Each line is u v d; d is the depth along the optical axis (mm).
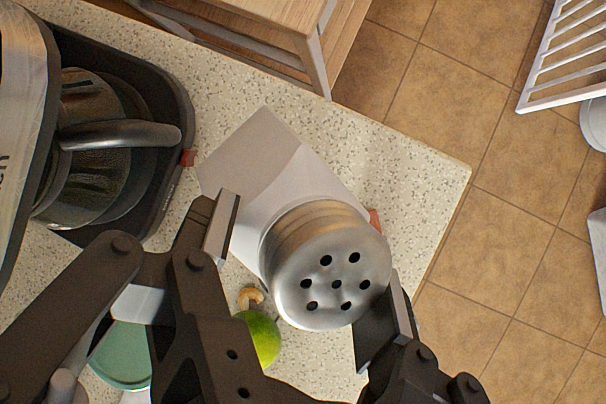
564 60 1032
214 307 106
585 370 1340
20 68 179
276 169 162
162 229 449
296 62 837
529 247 1326
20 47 178
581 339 1334
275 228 146
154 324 116
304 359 449
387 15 1304
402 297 155
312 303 161
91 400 470
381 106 1325
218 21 825
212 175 194
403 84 1316
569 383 1347
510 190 1318
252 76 432
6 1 184
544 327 1340
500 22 1283
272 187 158
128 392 456
